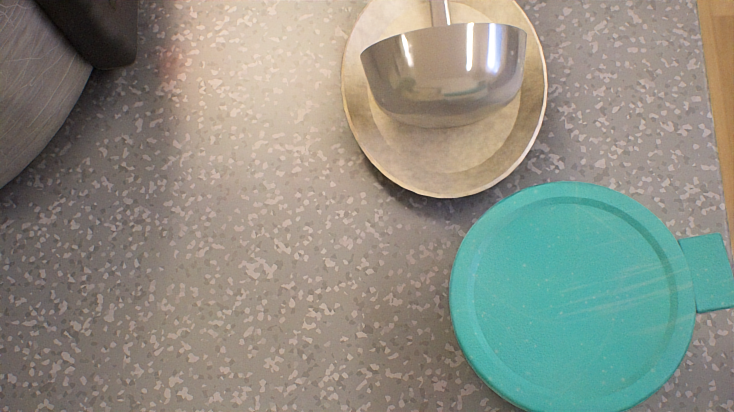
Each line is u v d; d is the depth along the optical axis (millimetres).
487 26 420
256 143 507
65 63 479
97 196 506
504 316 397
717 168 477
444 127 462
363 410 454
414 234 481
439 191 473
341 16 528
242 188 499
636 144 486
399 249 479
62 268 494
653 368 382
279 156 503
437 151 489
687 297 391
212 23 535
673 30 505
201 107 518
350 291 475
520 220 410
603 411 379
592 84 499
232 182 501
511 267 404
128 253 493
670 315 390
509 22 505
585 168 484
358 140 486
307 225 489
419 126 460
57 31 463
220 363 469
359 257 480
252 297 479
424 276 473
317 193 494
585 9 515
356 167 497
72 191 508
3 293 493
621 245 402
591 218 408
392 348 463
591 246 404
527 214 411
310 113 510
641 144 485
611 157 485
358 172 496
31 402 472
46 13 449
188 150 510
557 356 389
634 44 505
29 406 471
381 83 437
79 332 481
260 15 534
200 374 468
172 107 519
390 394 455
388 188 491
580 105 496
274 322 473
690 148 482
